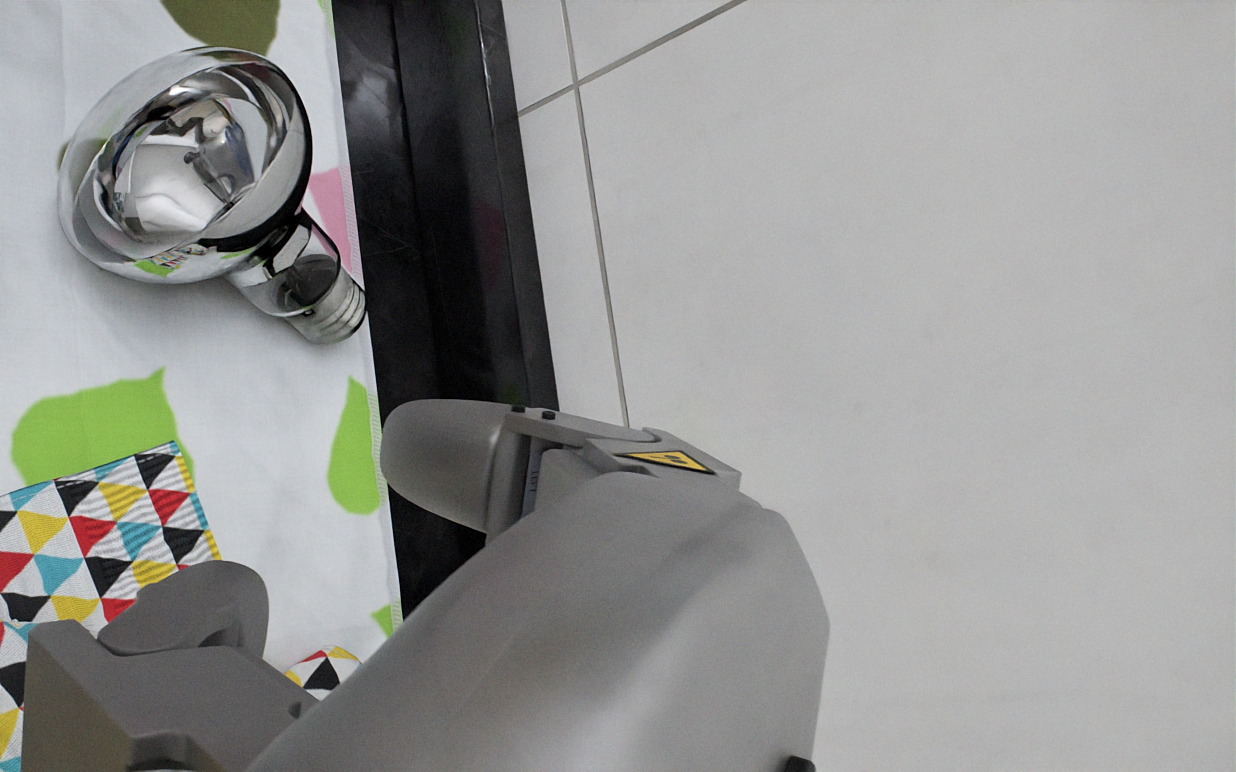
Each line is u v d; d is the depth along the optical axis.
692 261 0.371
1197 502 0.270
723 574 0.118
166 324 0.348
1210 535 0.268
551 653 0.103
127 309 0.339
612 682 0.100
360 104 0.432
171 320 0.350
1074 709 0.287
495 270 0.411
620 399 0.390
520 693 0.099
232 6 0.393
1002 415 0.302
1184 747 0.270
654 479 0.146
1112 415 0.283
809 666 0.132
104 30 0.352
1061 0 0.294
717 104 0.366
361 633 0.379
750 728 0.113
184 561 0.333
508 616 0.108
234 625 0.164
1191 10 0.273
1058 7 0.295
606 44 0.399
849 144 0.334
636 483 0.143
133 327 0.339
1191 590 0.270
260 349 0.372
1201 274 0.270
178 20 0.374
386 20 0.452
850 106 0.334
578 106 0.407
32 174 0.324
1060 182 0.293
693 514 0.133
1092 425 0.287
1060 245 0.293
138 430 0.333
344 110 0.425
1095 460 0.286
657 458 0.174
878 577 0.324
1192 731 0.268
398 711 0.098
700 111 0.371
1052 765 0.291
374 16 0.448
